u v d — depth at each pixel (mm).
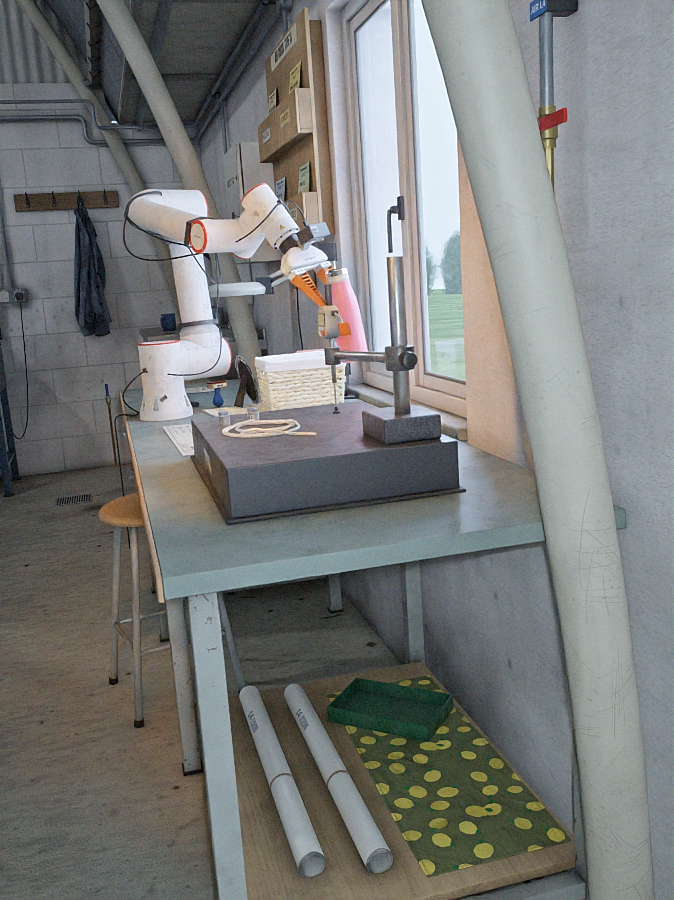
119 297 5571
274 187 3451
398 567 2461
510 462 1597
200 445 1672
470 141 960
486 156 953
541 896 1369
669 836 1302
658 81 1125
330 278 2019
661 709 1282
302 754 1778
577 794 1378
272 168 3436
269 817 1579
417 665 2141
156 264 5594
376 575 2693
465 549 1199
